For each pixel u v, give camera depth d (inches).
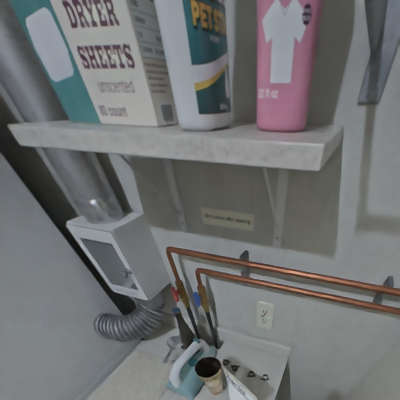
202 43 7.60
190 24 7.15
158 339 33.47
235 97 12.38
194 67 7.86
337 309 22.13
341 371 30.78
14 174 17.41
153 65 9.19
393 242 15.57
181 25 7.12
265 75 8.19
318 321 24.40
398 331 21.77
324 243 17.26
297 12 6.95
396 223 14.60
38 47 9.43
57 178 20.82
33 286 20.72
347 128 11.88
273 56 7.76
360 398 28.51
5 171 16.91
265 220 17.37
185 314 32.56
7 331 19.87
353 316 22.16
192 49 7.54
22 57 11.77
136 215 20.32
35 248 20.03
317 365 31.61
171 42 7.45
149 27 8.60
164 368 29.65
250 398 21.36
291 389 41.17
